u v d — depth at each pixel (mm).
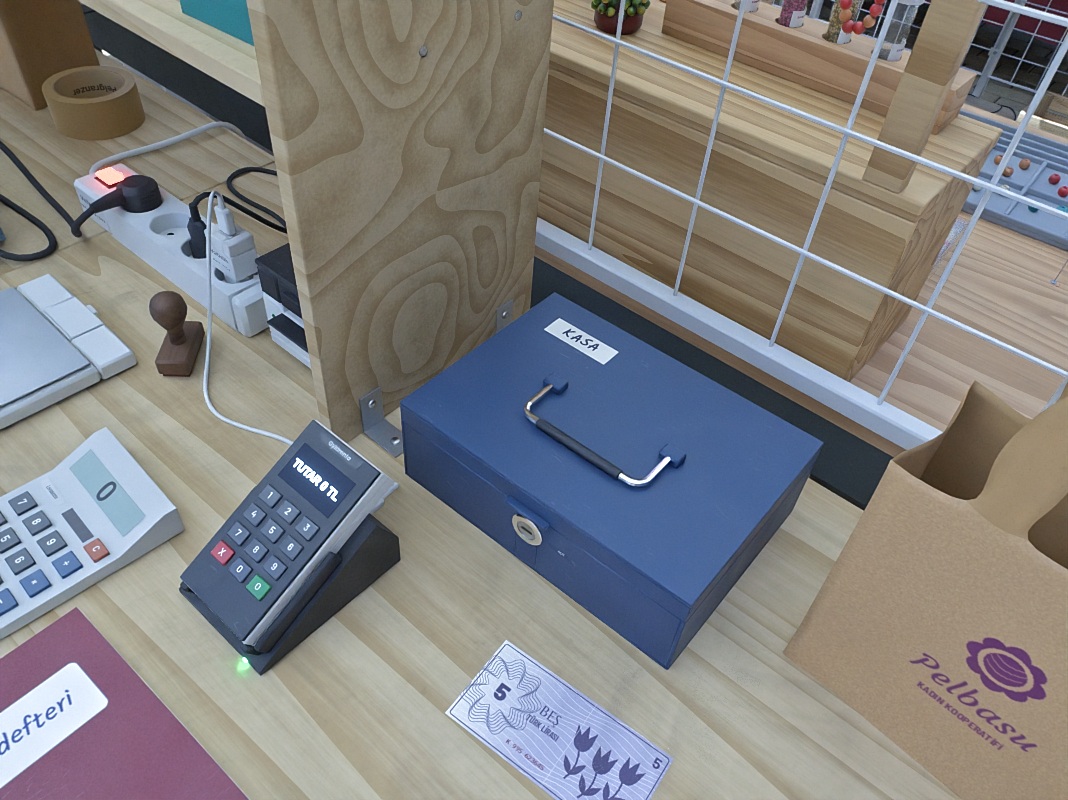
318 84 476
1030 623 416
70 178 923
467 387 614
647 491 555
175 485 636
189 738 492
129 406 691
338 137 507
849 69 707
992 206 991
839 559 488
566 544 552
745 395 858
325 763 499
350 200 541
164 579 579
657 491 556
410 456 635
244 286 744
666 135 725
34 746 484
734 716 535
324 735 510
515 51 591
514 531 590
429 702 529
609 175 791
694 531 535
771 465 579
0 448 651
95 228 861
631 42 786
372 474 539
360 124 515
